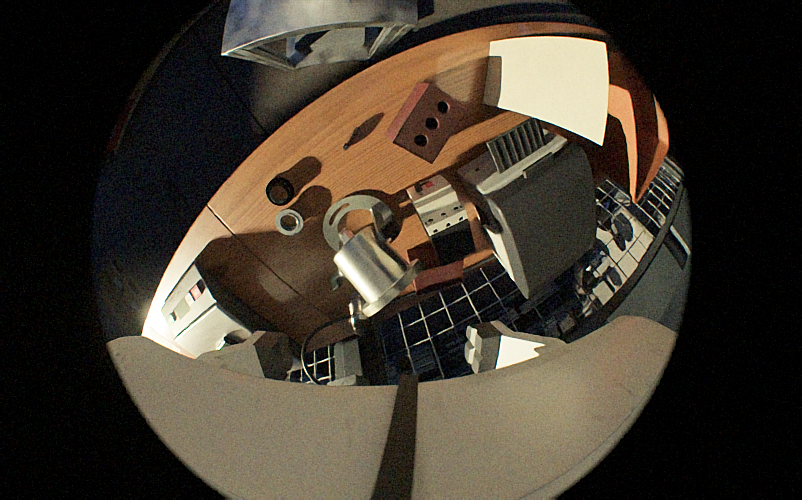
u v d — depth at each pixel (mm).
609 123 216
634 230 578
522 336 74
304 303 404
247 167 251
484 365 80
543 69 135
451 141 282
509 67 183
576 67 95
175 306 322
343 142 262
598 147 290
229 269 333
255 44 267
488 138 285
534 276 263
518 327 1907
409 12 268
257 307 393
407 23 289
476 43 199
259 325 380
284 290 379
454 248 267
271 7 200
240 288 360
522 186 214
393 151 280
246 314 363
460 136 279
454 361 1971
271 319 418
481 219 289
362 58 744
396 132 223
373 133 262
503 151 226
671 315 116
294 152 256
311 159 266
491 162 266
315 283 381
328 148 263
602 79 74
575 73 100
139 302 1190
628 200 520
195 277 298
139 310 1166
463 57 213
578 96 109
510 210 217
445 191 253
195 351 373
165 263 941
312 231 325
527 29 175
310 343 482
